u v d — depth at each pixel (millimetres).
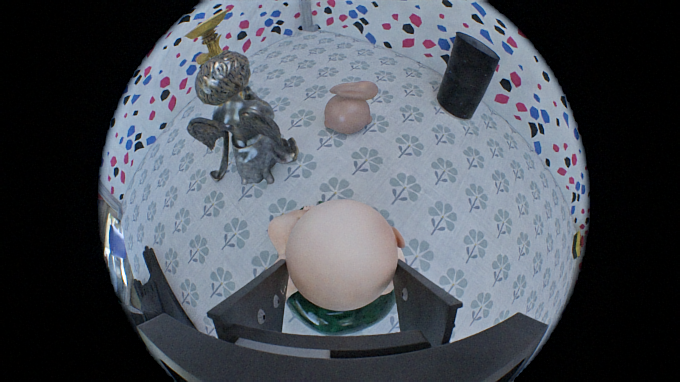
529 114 319
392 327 259
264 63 497
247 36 445
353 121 337
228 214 325
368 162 356
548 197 328
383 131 381
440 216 319
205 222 319
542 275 259
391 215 321
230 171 356
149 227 313
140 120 298
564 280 226
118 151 241
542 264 269
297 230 104
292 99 421
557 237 285
